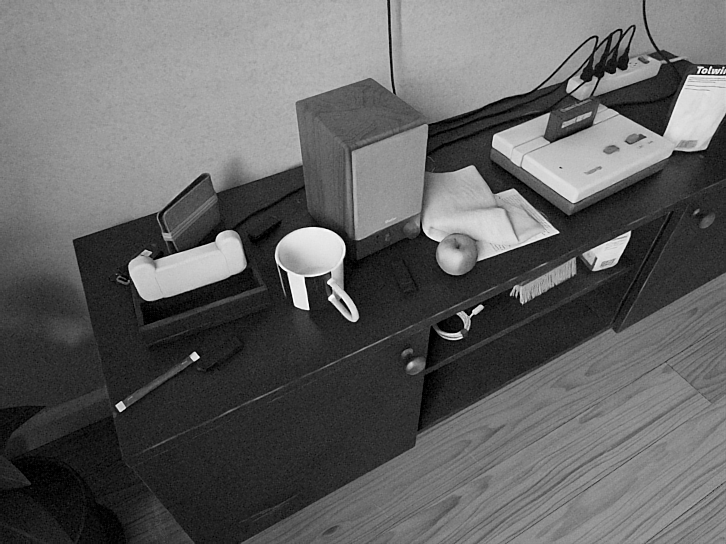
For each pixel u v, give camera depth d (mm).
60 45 698
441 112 1119
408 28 946
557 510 1040
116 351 694
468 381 1112
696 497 1053
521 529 1016
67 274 924
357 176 677
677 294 1251
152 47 756
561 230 846
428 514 1038
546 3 1069
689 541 996
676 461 1105
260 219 875
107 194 866
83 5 682
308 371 669
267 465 773
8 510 701
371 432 882
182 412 631
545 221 861
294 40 855
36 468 902
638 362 1276
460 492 1067
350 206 717
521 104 1116
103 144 810
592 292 1219
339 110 710
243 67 842
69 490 874
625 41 1268
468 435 1152
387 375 778
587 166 869
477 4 987
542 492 1065
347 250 789
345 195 710
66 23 685
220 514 801
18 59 684
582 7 1125
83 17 690
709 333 1333
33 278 896
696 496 1054
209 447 664
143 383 660
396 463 1111
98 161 823
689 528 1012
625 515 1031
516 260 801
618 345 1311
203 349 694
